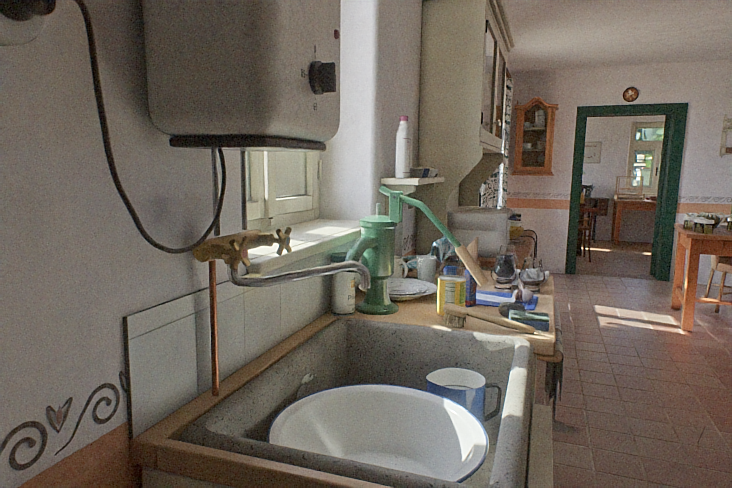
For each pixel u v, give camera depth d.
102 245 0.709
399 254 2.130
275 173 1.507
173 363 0.848
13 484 0.613
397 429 1.073
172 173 0.830
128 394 0.766
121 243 0.740
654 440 2.488
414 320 1.380
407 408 1.080
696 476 2.213
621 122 8.990
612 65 5.845
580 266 6.803
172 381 0.849
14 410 0.608
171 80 0.711
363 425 1.081
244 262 0.799
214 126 0.710
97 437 0.723
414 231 2.385
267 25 0.666
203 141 0.736
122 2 0.719
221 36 0.677
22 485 0.623
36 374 0.630
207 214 0.921
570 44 4.857
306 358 1.135
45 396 0.643
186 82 0.703
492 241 2.332
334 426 1.060
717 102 5.612
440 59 2.256
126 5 0.725
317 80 0.759
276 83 0.681
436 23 2.242
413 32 2.156
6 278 0.588
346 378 1.379
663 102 5.770
